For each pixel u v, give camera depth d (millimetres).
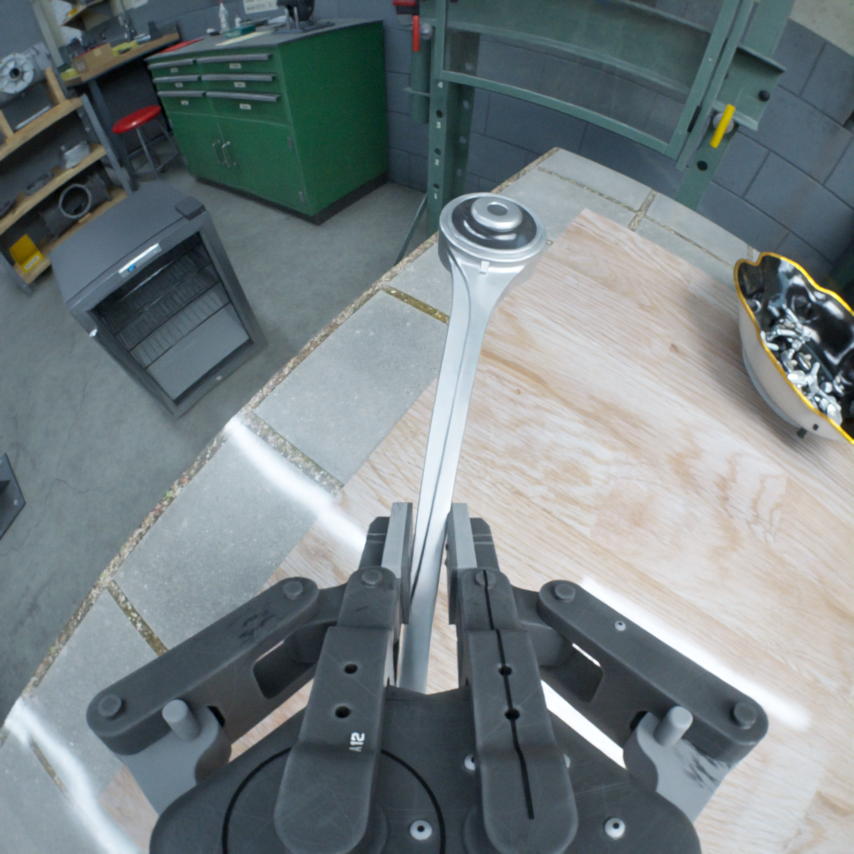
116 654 209
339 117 1315
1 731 157
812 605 226
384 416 301
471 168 1536
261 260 1556
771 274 330
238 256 1575
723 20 322
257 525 260
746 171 856
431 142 1005
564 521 264
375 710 53
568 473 280
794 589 234
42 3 1507
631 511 267
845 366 303
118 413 1206
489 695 55
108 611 222
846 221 711
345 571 246
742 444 294
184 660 62
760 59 356
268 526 260
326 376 316
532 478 278
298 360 323
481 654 64
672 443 293
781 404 279
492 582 88
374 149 1601
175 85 1261
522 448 288
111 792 157
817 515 263
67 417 1193
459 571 98
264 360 1311
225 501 267
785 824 141
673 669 60
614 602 238
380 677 59
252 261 1555
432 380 316
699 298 377
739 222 1000
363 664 61
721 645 220
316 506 268
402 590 100
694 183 665
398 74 1302
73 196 1712
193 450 1152
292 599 82
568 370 322
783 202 837
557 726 54
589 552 254
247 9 1244
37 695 181
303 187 1443
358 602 83
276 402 304
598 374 321
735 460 287
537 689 56
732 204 972
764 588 237
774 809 151
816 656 206
